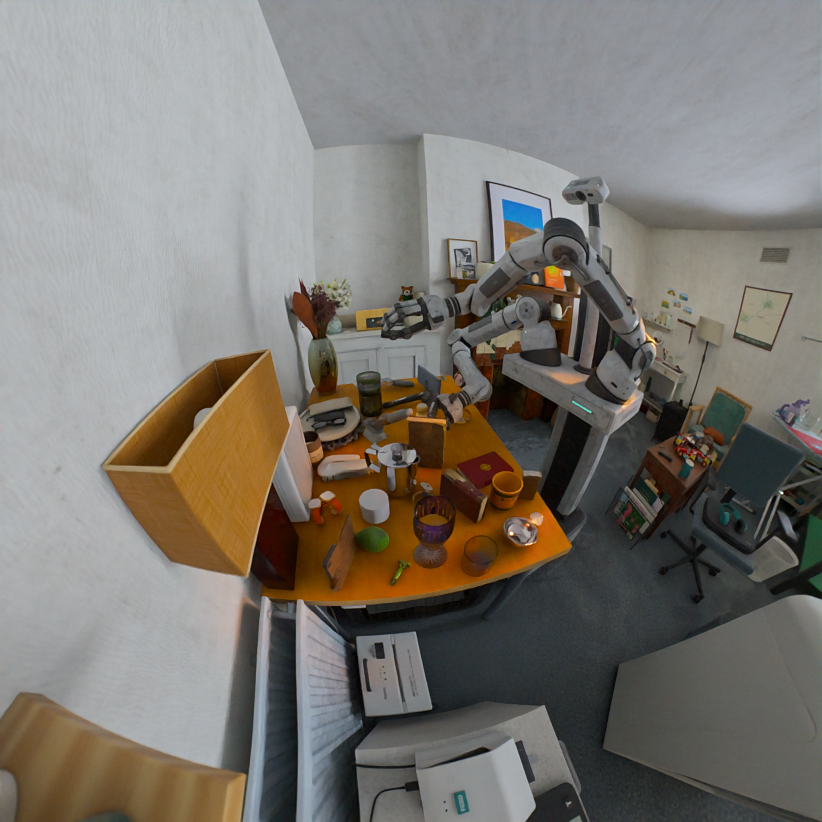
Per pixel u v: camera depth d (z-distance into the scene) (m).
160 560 0.219
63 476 0.095
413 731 0.285
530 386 0.875
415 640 0.624
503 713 0.276
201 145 0.223
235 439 0.317
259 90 0.299
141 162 0.121
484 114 0.795
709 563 0.581
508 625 0.867
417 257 1.877
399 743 0.210
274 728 0.168
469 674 0.666
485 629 0.872
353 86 0.561
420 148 1.298
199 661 0.182
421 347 1.983
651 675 0.267
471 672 0.674
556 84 0.387
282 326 1.053
